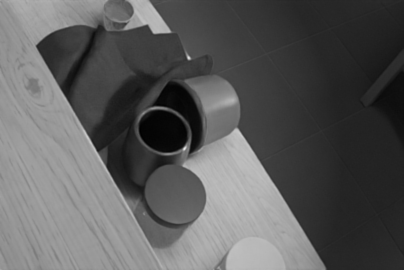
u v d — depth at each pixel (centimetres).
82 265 28.3
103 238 29.0
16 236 28.7
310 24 216.9
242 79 202.5
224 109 78.1
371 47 215.2
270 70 205.4
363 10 223.5
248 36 211.2
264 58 207.5
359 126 198.4
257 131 193.8
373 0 226.8
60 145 31.0
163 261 77.2
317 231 179.8
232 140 85.9
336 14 220.8
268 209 81.5
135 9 95.1
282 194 184.5
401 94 206.6
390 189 188.4
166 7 213.8
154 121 79.4
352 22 219.9
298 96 201.5
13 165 30.3
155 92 78.6
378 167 191.8
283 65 206.9
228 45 208.5
